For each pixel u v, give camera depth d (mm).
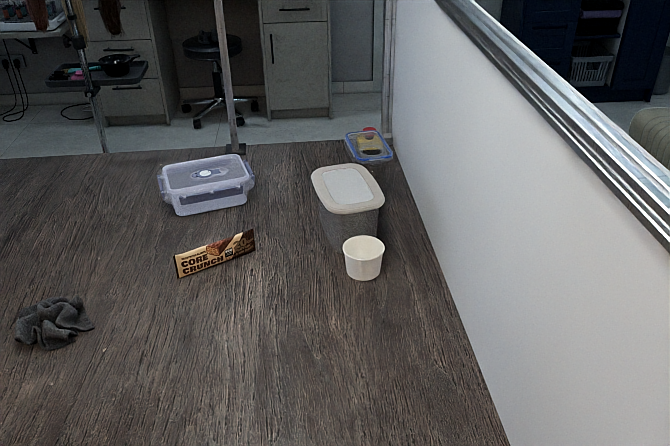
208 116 3847
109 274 1328
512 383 923
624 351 597
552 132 725
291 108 3714
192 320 1202
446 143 1213
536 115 768
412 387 1052
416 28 1410
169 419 1004
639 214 502
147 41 3436
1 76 3935
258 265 1347
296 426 988
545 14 3547
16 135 3656
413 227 1462
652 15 3597
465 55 1048
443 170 1250
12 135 3656
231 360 1111
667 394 531
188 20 3776
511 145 861
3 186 1658
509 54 773
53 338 1145
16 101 4021
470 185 1070
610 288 615
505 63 799
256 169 1716
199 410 1018
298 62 3559
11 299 1263
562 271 724
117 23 2320
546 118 669
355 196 1331
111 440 971
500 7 3883
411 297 1249
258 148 1826
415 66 1448
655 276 537
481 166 1002
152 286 1291
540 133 760
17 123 3802
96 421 1002
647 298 551
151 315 1216
